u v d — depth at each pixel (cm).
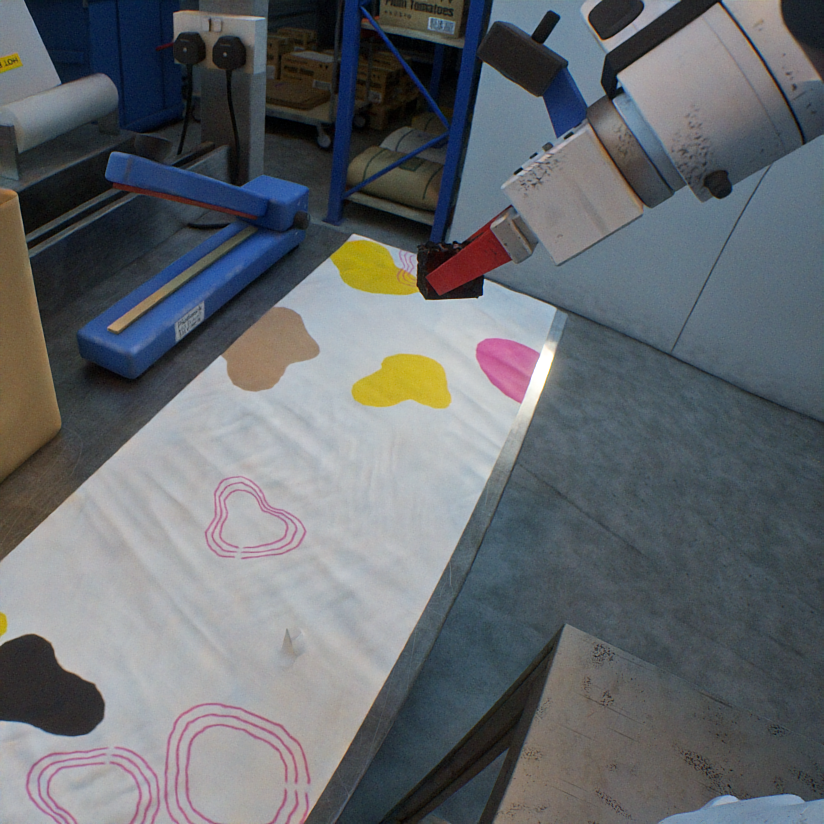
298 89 352.6
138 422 70.4
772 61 20.2
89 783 44.3
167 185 66.9
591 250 207.5
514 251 31.2
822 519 153.6
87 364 77.5
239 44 85.3
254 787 43.9
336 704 48.2
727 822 34.8
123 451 67.3
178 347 79.3
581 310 224.5
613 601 140.5
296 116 329.2
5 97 90.1
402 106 379.2
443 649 135.6
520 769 46.2
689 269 186.6
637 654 130.0
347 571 56.7
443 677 131.0
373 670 50.0
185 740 46.6
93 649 52.1
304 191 89.1
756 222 163.9
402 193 254.3
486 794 112.3
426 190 247.8
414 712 126.0
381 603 54.3
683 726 46.7
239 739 46.6
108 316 75.6
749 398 193.0
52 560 58.2
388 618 53.3
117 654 51.7
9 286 53.9
